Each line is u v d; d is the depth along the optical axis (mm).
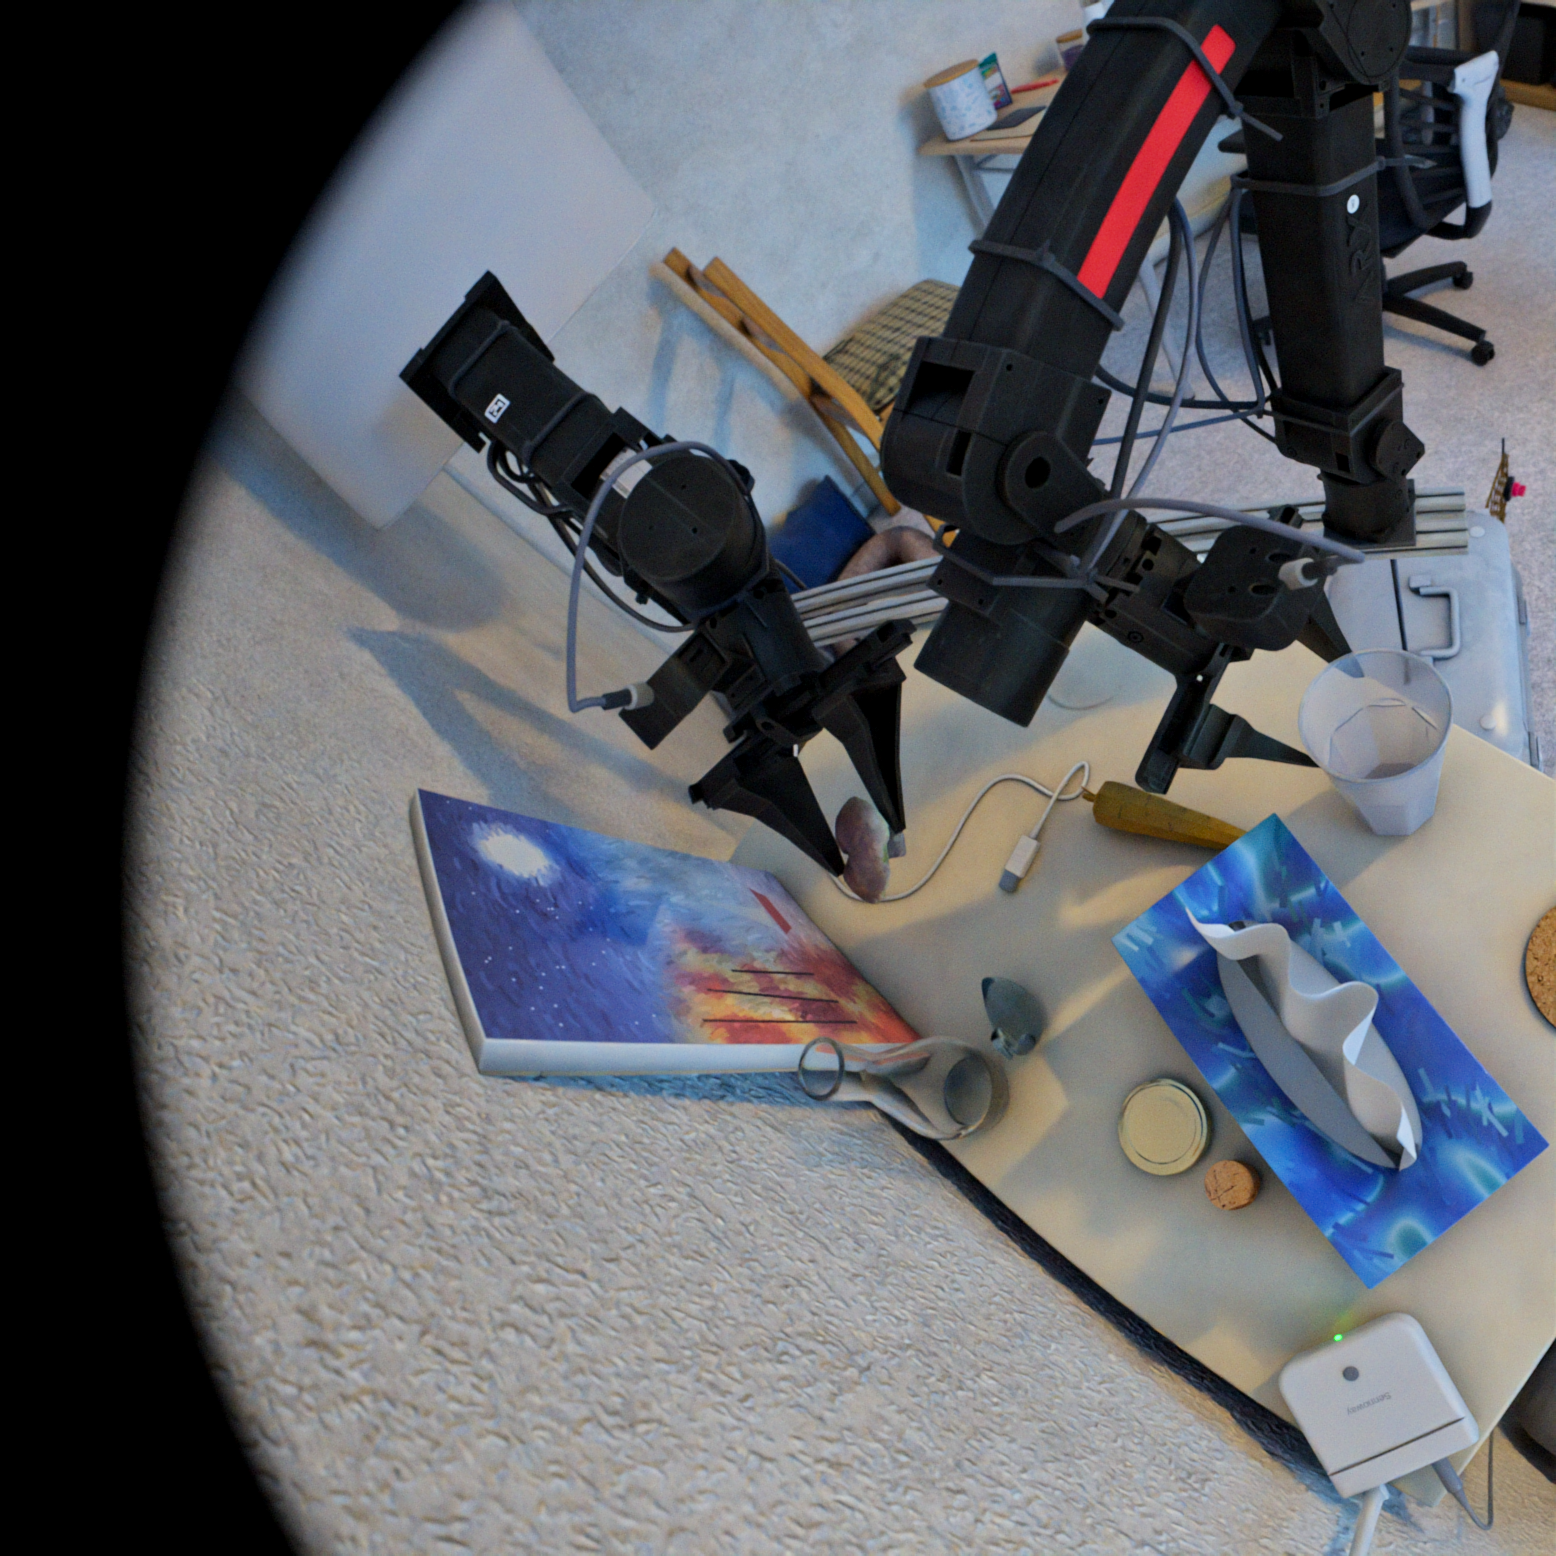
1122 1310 492
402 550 327
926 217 1249
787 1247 284
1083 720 562
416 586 331
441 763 265
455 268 152
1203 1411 428
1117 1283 451
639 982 292
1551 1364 706
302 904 104
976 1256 420
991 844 534
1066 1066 490
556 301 253
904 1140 487
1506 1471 603
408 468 210
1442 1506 477
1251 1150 479
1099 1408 359
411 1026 147
